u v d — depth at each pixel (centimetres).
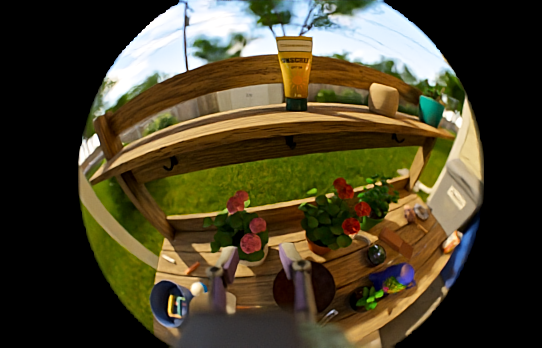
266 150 34.8
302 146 35.9
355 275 34.2
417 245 35.4
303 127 17.5
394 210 52.4
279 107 25.6
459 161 58.0
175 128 22.7
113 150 19.3
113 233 32.8
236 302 29.5
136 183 30.1
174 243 44.1
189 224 47.5
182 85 20.4
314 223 32.2
